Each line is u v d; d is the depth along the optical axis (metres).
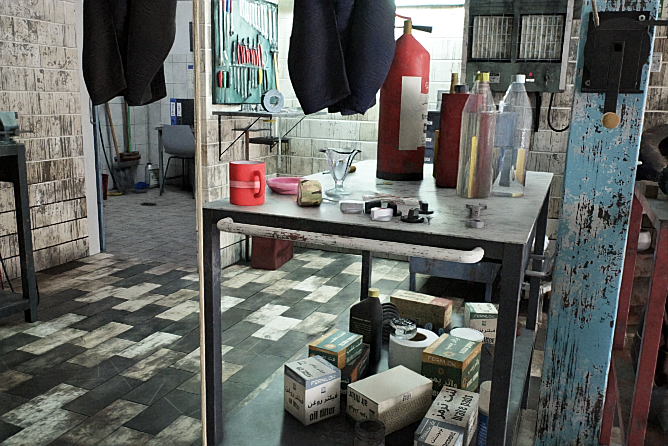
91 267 3.957
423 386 1.567
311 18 1.281
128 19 1.497
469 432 1.463
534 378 2.568
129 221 5.367
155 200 6.426
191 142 6.509
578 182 1.275
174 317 3.131
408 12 3.998
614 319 1.300
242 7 3.853
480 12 3.567
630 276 1.782
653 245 3.704
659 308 1.206
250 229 1.224
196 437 2.052
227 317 3.154
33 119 3.672
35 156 3.715
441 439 1.283
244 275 3.887
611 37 1.113
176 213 5.781
